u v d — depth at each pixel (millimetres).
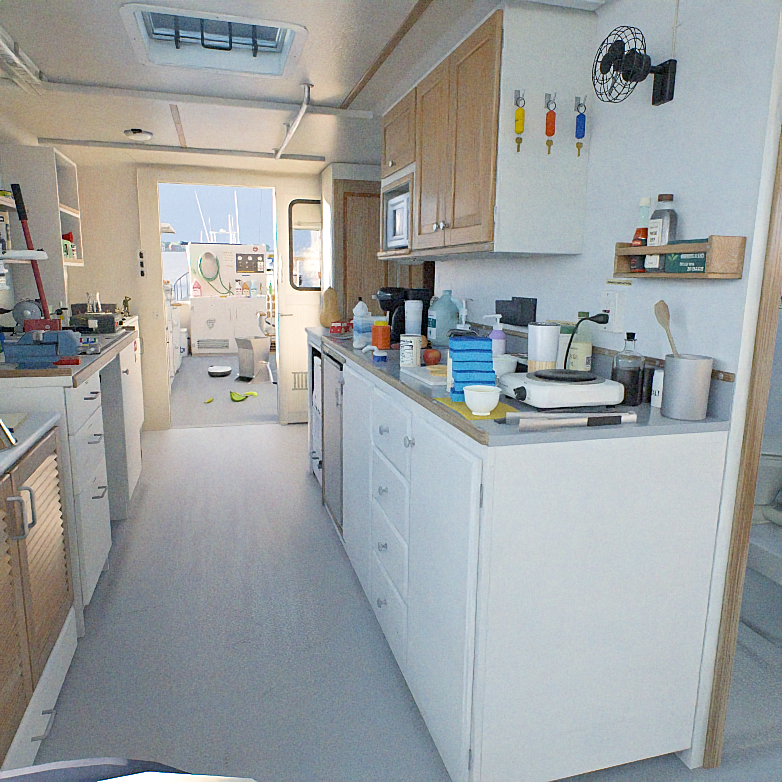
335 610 2263
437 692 1526
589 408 1503
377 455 2032
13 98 2811
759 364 1363
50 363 2013
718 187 1399
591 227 1877
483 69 1833
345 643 2062
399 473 1808
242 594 2366
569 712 1414
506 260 2435
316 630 2134
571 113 1836
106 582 2442
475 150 1908
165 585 2425
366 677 1889
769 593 2432
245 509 3216
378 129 3307
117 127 3350
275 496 3409
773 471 2705
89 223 4416
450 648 1424
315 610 2261
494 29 1749
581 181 1885
